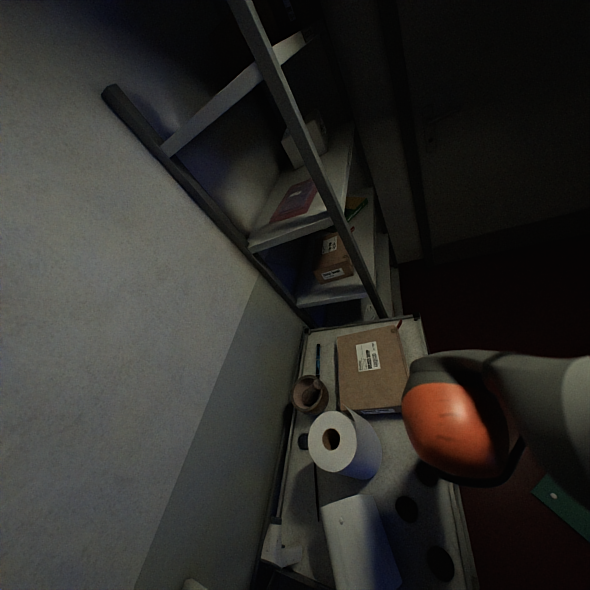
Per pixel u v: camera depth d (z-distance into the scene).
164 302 0.609
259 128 1.170
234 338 0.798
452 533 0.525
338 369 0.911
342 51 1.060
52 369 0.415
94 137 0.532
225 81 0.991
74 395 0.434
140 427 0.517
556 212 1.416
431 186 1.432
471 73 1.028
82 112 0.520
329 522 0.524
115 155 0.564
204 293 0.722
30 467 0.376
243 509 0.716
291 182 1.070
